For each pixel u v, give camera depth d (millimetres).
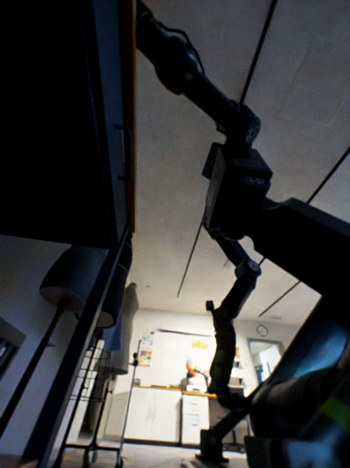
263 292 4257
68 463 1550
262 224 621
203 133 2014
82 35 283
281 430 283
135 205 697
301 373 437
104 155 424
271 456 163
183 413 3341
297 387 271
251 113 601
